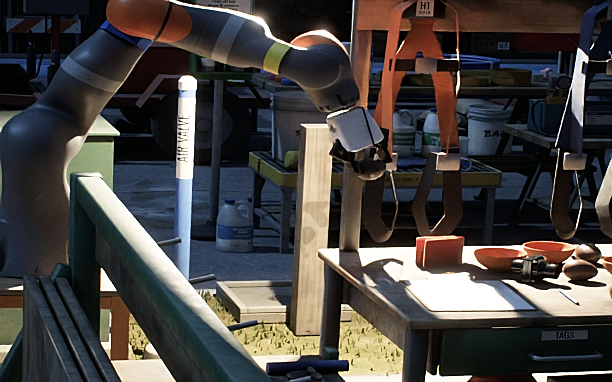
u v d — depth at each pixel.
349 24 15.969
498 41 15.706
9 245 3.772
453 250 4.008
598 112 8.000
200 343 1.846
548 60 14.472
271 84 8.235
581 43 4.065
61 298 2.766
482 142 10.790
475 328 3.532
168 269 2.185
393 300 3.648
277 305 5.921
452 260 4.014
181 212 5.171
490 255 4.028
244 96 10.311
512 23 4.074
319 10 15.395
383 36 15.467
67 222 3.788
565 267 3.887
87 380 2.266
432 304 3.608
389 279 3.853
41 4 10.662
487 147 10.790
